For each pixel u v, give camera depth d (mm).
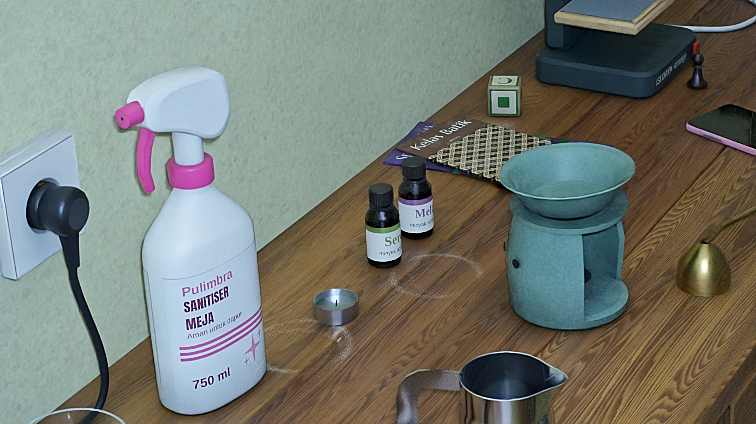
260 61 1583
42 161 1307
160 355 1373
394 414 1377
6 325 1344
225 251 1349
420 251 1614
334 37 1687
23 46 1301
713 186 1702
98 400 1392
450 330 1486
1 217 1285
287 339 1486
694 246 1520
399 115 1831
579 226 1433
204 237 1333
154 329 1367
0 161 1292
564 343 1458
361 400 1397
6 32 1282
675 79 1939
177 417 1389
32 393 1387
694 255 1514
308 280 1576
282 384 1424
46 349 1392
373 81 1770
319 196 1719
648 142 1798
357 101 1749
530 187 1489
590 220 1441
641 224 1639
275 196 1648
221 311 1363
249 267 1379
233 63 1546
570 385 1401
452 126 1836
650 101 1889
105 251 1435
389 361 1447
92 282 1427
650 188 1705
